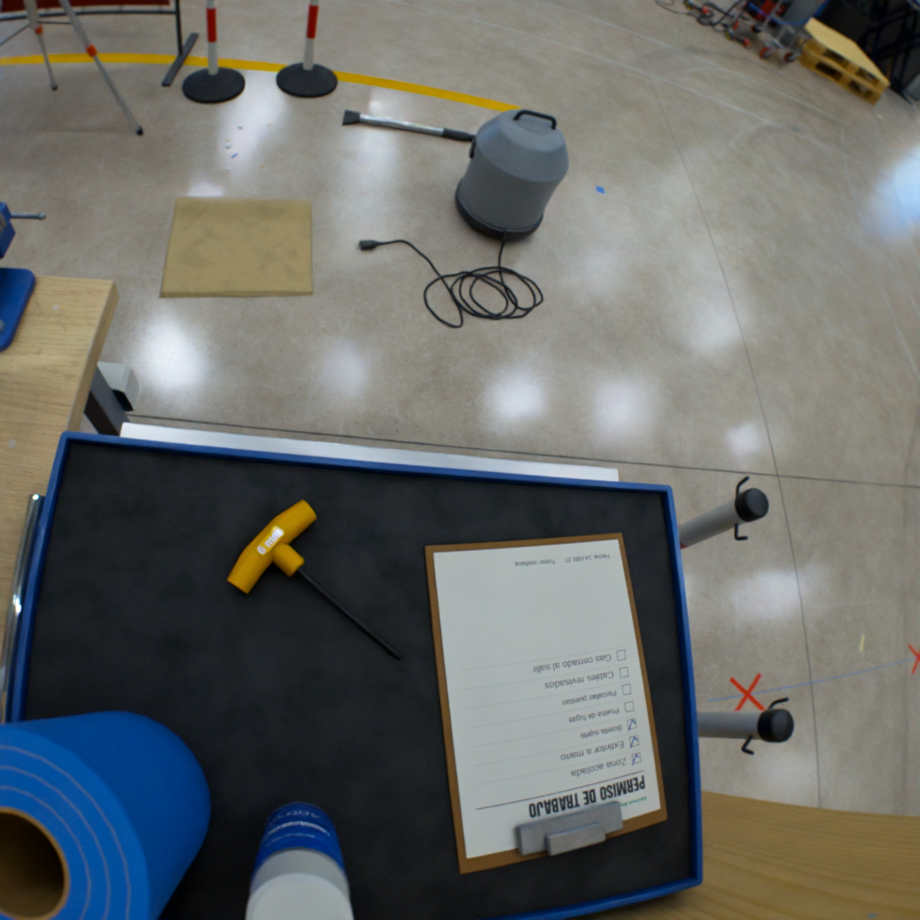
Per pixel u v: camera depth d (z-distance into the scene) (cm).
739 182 281.5
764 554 182.3
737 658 163.3
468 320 189.5
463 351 183.8
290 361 166.6
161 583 47.7
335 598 50.6
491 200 189.9
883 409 236.4
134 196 177.0
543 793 48.0
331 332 174.3
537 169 176.1
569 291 207.5
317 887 25.4
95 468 50.1
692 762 52.2
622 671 55.0
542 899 43.7
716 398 205.5
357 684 48.8
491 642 53.1
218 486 52.9
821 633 175.2
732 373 213.7
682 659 57.4
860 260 290.1
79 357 61.9
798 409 216.9
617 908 47.0
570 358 194.1
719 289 233.7
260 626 48.7
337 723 46.9
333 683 48.3
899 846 44.8
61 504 47.7
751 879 48.4
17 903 19.5
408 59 250.1
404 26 264.6
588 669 54.2
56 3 172.6
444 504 58.2
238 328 166.6
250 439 58.9
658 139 275.7
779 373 222.4
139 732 35.7
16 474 54.4
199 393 155.0
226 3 241.8
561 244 217.4
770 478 197.0
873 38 596.0
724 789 144.1
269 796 42.6
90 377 63.9
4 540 51.2
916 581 198.5
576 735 51.1
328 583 52.0
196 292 166.9
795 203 292.5
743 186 280.9
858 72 457.4
